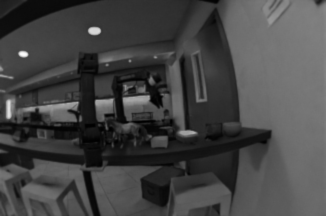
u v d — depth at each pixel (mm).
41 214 889
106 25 2065
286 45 364
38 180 628
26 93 4818
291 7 228
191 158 541
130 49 2954
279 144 473
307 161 225
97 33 2268
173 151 549
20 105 4933
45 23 1580
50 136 3724
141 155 537
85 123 406
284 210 253
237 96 928
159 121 3237
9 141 588
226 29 945
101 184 1967
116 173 2453
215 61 1210
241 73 861
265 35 520
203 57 1357
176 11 1797
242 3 642
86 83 457
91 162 373
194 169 1495
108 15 1804
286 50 374
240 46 817
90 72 477
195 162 1489
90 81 467
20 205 857
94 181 2056
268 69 570
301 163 263
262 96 658
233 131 623
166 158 539
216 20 1044
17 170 663
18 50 2020
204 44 1320
